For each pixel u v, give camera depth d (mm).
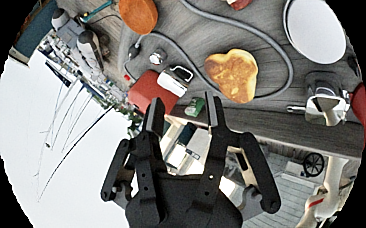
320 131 141
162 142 7136
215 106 89
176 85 374
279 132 237
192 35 230
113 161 77
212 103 87
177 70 385
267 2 80
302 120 196
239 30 158
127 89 2267
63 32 968
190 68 356
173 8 177
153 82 490
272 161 2251
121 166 75
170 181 63
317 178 841
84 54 1427
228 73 225
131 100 500
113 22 1280
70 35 1091
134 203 58
